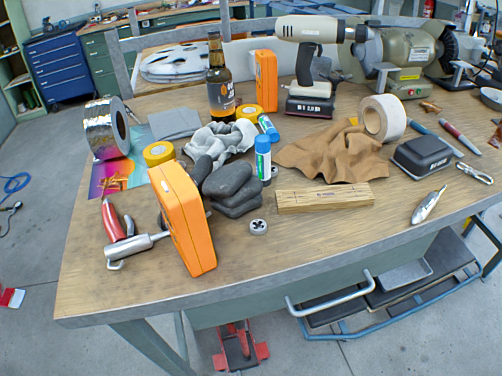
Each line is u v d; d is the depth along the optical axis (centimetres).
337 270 42.7
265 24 84.5
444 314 109.9
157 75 92.1
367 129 58.5
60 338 110.9
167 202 28.0
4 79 269.4
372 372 96.5
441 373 90.4
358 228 42.1
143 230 44.3
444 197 45.4
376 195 47.1
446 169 51.1
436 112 66.8
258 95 71.9
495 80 82.0
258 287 39.0
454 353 95.4
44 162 224.7
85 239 43.2
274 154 57.4
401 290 111.8
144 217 46.4
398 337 105.9
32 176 210.2
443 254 122.5
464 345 96.9
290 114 68.2
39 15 260.3
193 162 57.0
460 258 119.3
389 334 107.6
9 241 156.7
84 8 274.8
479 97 77.6
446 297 116.0
